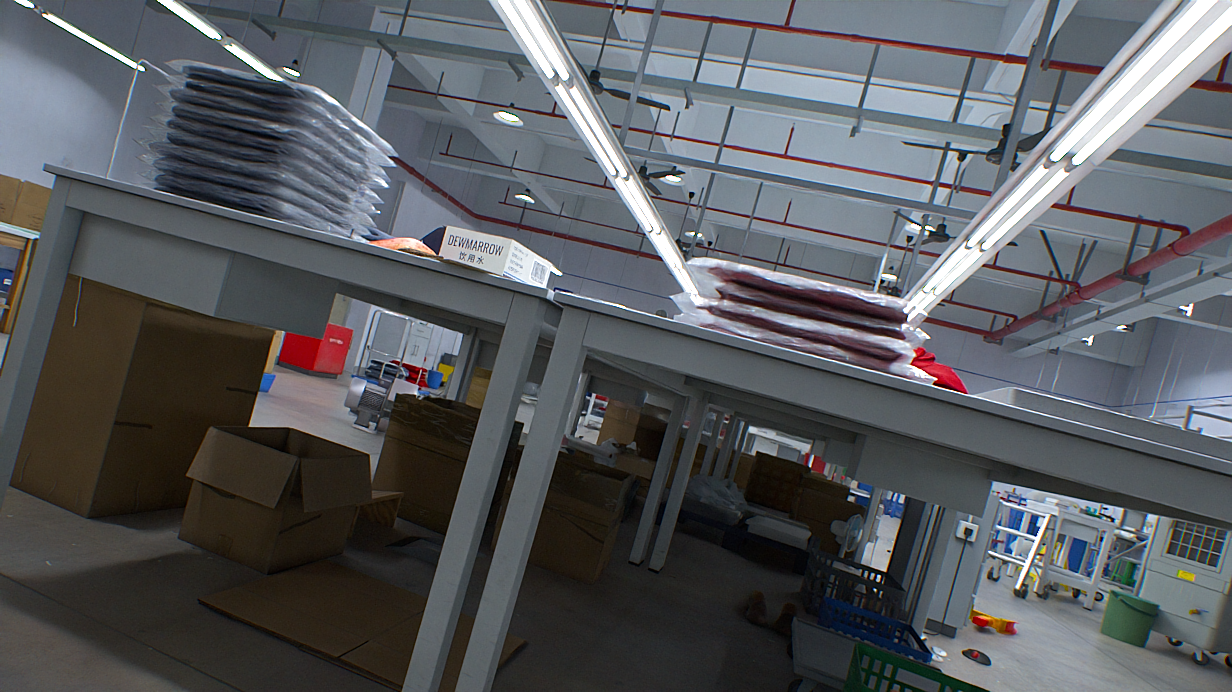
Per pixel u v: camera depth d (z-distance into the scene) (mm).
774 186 13148
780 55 7115
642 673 2219
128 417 2229
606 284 17755
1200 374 12012
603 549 3045
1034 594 7225
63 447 2232
